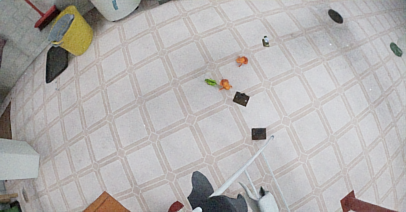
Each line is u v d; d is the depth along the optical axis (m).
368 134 0.842
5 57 0.687
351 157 0.822
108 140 0.870
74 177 0.830
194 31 0.976
